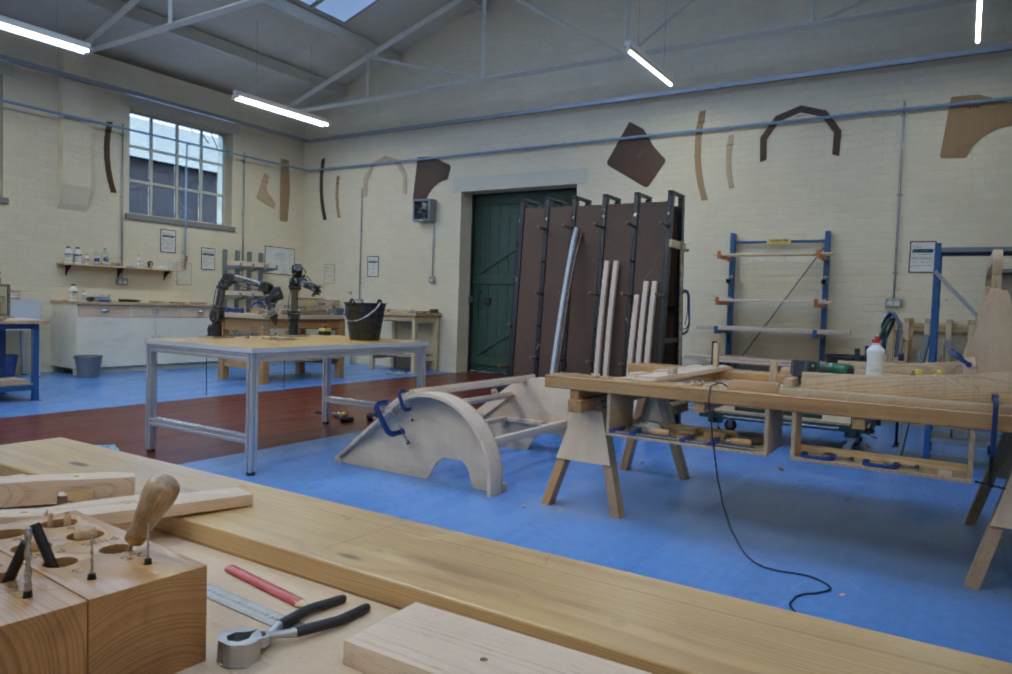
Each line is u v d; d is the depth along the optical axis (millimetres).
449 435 3992
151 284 9956
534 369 6271
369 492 3756
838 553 3027
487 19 10118
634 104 8986
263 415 6116
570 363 6104
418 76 10789
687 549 3016
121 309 9012
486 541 1002
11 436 4900
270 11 9298
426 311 10419
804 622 771
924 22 7319
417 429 4114
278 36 9863
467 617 793
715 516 3518
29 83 8548
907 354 6788
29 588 618
